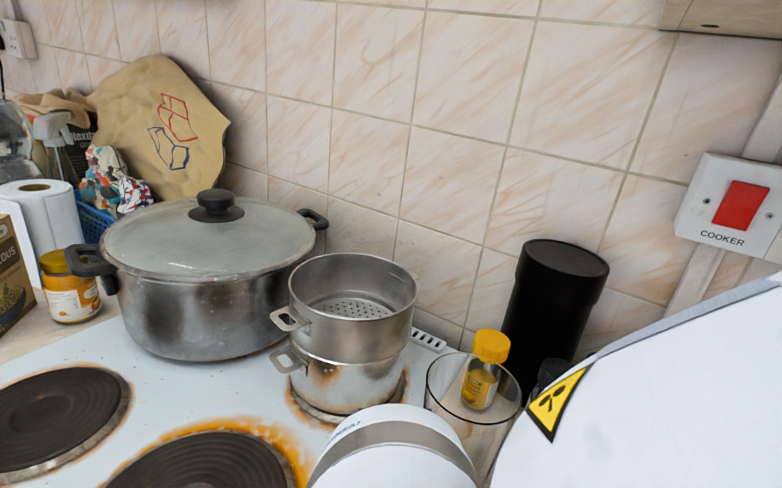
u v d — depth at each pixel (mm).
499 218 576
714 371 53
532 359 494
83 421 440
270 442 458
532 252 484
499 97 524
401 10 553
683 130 439
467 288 638
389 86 597
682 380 55
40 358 525
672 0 295
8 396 456
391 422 166
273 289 537
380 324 444
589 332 562
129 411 471
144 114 751
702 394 52
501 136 539
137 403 482
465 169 578
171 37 796
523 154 532
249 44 704
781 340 50
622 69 450
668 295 498
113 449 427
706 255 451
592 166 496
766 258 396
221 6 708
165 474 400
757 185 378
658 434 52
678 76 427
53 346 547
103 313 681
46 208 683
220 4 708
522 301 487
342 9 596
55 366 516
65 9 944
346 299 588
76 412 449
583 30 456
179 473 402
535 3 471
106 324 600
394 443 150
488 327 642
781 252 388
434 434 164
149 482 391
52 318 653
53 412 448
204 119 723
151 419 465
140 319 509
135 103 760
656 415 54
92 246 513
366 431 162
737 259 451
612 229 506
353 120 647
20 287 639
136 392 497
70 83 1035
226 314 509
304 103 685
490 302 626
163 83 749
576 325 472
